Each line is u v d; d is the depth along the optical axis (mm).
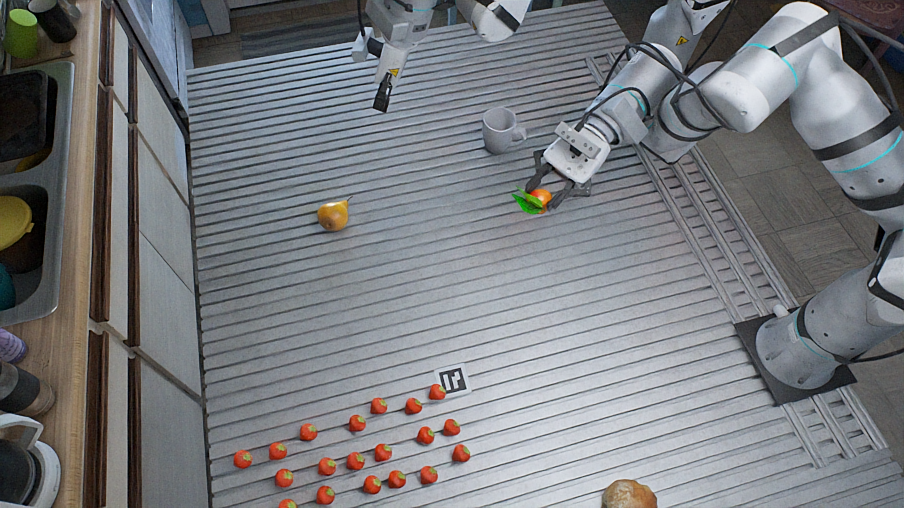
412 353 1212
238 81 1612
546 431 1133
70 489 1072
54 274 1289
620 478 1091
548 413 1151
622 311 1268
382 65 1160
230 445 1112
